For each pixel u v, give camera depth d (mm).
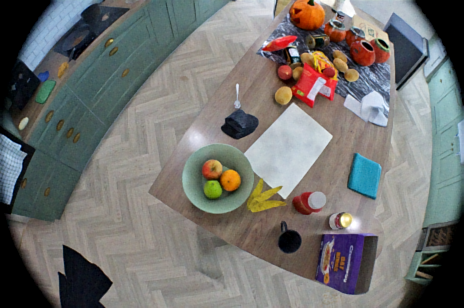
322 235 745
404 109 2069
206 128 886
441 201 1369
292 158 850
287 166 839
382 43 989
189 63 2141
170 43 1971
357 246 485
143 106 1957
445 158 1520
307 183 818
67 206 1596
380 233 983
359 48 922
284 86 968
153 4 1409
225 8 2526
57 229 1504
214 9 2281
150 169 1754
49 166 1206
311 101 906
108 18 1190
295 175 828
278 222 767
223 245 1568
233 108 920
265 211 781
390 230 1586
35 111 921
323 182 820
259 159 846
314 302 1391
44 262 1350
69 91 1135
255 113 914
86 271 1395
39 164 1089
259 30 2357
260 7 2560
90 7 1184
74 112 1277
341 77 1008
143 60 1763
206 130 883
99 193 1662
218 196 747
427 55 1328
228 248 1561
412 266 1385
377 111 929
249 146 864
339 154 862
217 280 1470
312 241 742
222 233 751
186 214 770
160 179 811
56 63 1058
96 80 1355
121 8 1230
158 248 1538
